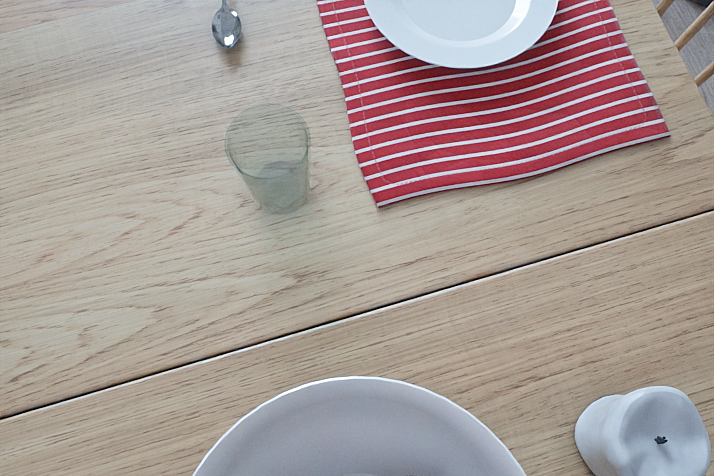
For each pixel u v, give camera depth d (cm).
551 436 50.6
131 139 58.9
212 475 43.7
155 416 51.2
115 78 60.9
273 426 46.5
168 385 52.0
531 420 51.0
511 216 56.4
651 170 57.7
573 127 58.8
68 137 59.0
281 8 63.3
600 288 54.3
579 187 57.2
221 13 62.2
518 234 55.9
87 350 52.9
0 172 57.9
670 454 43.7
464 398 51.5
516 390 51.7
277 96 60.2
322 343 53.0
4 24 62.9
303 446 48.3
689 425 44.1
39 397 51.7
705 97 145.2
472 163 57.6
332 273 54.8
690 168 57.7
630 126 58.7
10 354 52.8
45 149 58.6
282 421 46.7
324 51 61.7
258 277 54.8
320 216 56.5
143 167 58.0
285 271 54.9
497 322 53.5
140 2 63.6
